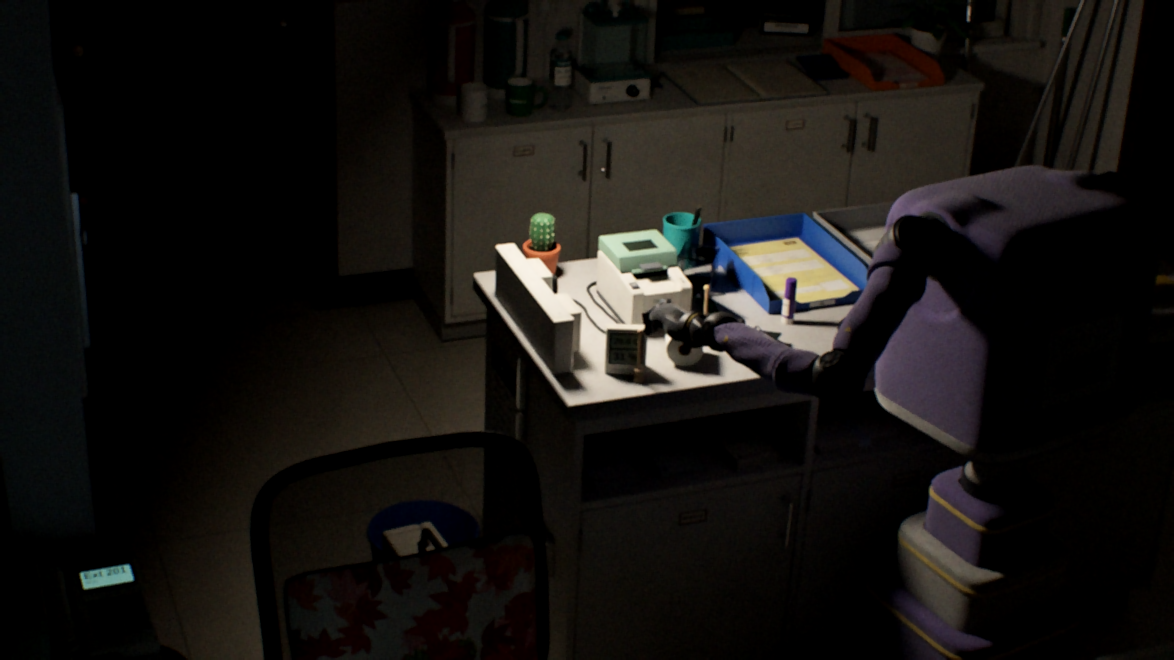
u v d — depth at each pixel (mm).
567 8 5458
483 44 5414
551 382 3497
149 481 4678
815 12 8238
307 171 5450
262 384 5164
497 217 5274
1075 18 5735
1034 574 3455
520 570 2933
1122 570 4207
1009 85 6154
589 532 3591
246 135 5381
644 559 3670
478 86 5181
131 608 2792
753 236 4095
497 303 3783
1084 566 4151
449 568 2877
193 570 4331
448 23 5164
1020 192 3258
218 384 5153
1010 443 3188
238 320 5513
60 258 2741
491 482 2980
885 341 3032
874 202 5719
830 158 5588
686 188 5454
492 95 5341
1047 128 6206
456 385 5204
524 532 2951
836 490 3771
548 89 5429
